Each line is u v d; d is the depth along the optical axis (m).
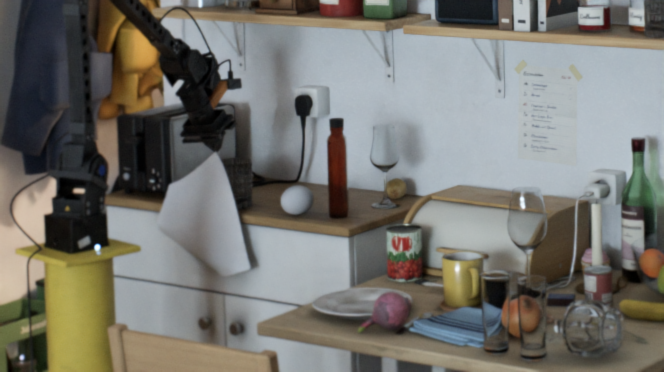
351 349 3.672
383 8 4.282
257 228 4.260
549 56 4.214
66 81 5.599
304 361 4.226
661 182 4.094
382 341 3.650
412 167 4.445
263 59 4.654
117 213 4.488
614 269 4.179
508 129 4.291
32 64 5.618
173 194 4.398
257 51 4.662
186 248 4.302
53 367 3.804
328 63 4.548
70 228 3.760
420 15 4.343
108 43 5.916
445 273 3.858
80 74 3.796
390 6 4.275
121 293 4.507
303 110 4.513
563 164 4.222
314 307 3.827
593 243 3.971
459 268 3.838
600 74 4.148
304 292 4.206
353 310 3.847
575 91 4.186
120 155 4.496
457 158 4.374
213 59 4.245
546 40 3.978
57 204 3.789
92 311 3.780
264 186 4.566
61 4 5.631
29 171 5.739
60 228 3.784
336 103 4.547
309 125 4.598
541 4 4.010
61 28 5.631
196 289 4.382
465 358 3.532
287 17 4.370
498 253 4.037
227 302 4.330
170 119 4.437
